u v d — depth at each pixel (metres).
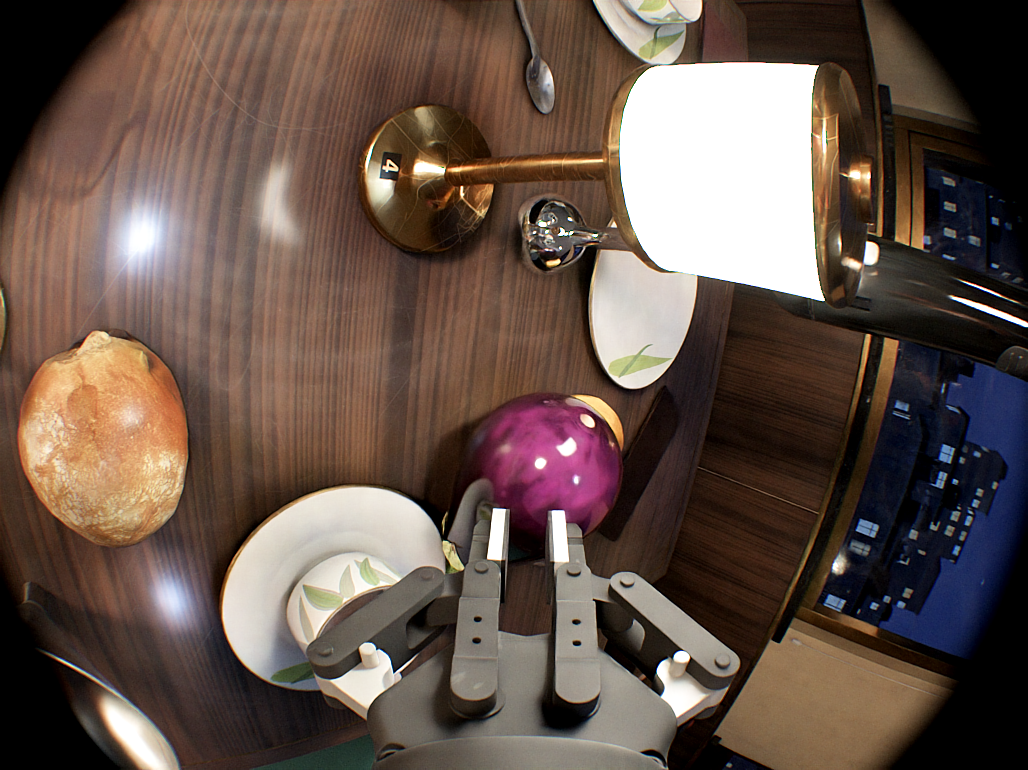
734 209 0.125
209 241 0.210
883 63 0.691
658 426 0.552
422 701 0.112
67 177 0.141
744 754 1.045
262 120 0.208
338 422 0.291
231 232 0.217
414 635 0.159
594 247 0.331
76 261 0.159
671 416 0.569
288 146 0.223
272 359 0.253
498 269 0.346
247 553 0.247
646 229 0.154
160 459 0.173
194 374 0.222
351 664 0.127
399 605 0.148
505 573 0.181
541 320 0.388
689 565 1.218
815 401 0.966
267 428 0.260
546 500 0.267
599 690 0.108
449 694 0.115
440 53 0.264
